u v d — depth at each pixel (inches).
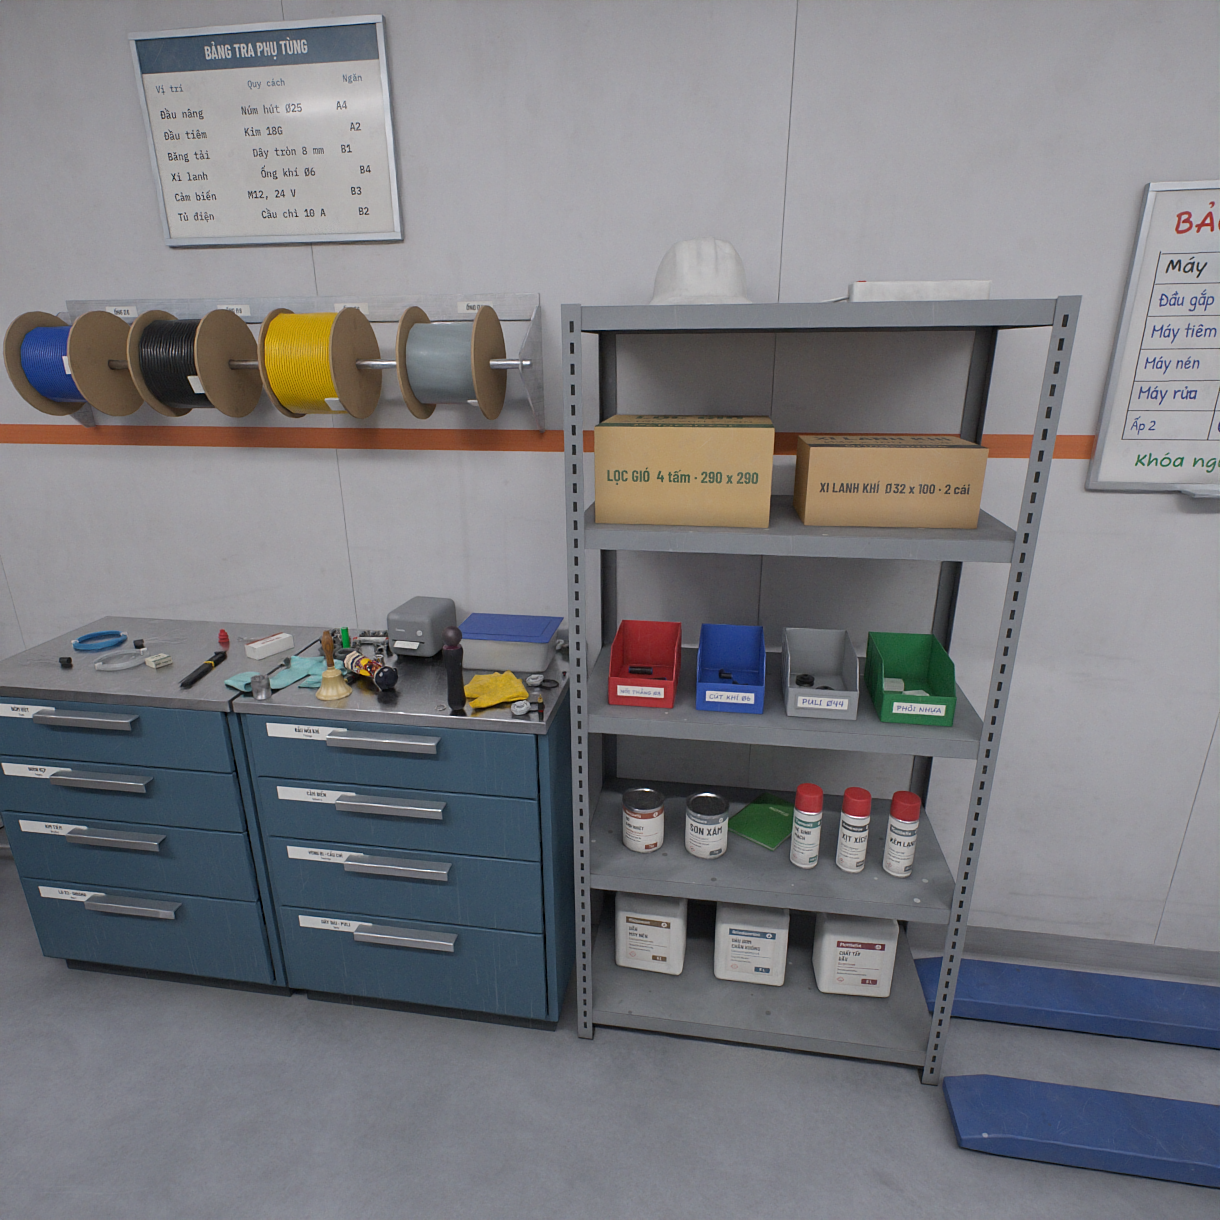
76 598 92.58
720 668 75.65
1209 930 83.18
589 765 88.81
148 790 74.85
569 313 56.04
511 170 69.74
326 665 75.58
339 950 77.74
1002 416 69.91
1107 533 71.74
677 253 59.65
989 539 57.09
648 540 60.76
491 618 79.25
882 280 67.88
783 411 72.76
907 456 59.29
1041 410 53.19
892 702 64.31
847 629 78.68
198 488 85.20
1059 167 63.19
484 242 72.10
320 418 80.30
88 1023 81.29
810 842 71.60
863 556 58.48
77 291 80.00
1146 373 66.38
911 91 63.10
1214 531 70.24
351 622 87.65
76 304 80.15
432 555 83.35
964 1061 76.29
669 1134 69.36
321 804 72.04
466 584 83.83
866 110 64.00
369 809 69.67
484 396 67.10
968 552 57.16
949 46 61.74
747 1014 77.00
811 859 72.29
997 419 70.06
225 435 82.57
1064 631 75.28
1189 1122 66.81
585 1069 75.64
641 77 65.78
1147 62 60.12
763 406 72.90
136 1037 79.58
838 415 72.10
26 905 98.69
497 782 68.11
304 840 73.92
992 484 71.93
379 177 71.13
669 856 74.54
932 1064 72.91
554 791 70.16
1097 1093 69.40
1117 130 61.79
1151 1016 77.32
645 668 74.38
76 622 93.73
